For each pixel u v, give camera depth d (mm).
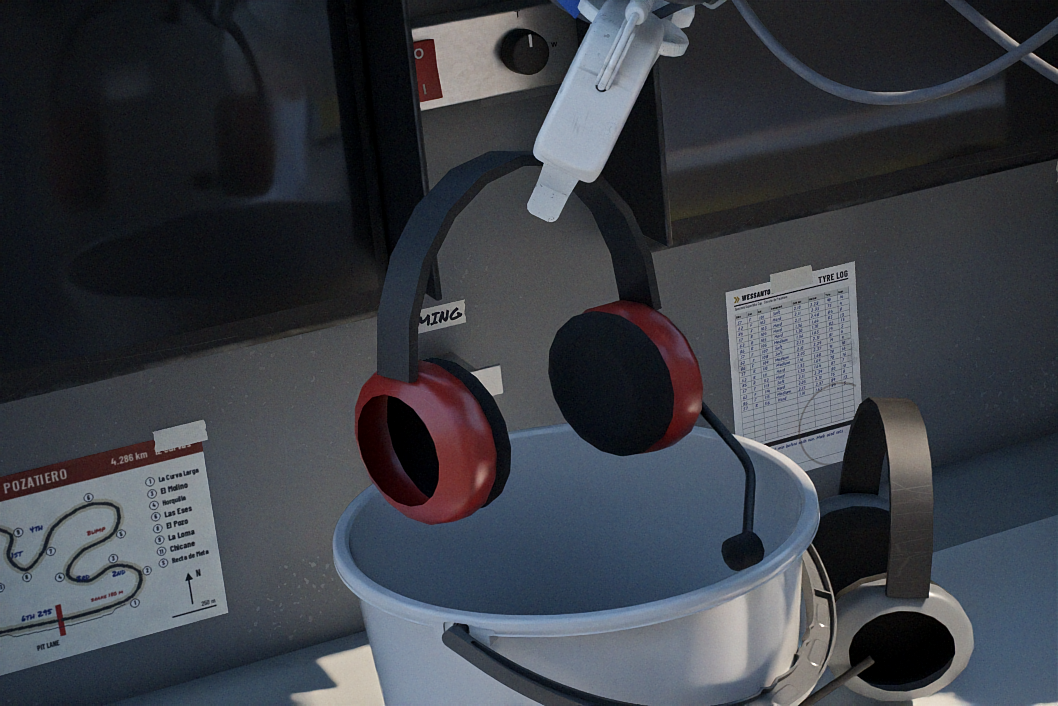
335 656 1695
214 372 1621
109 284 1491
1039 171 1882
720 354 1799
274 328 1549
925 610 1487
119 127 1465
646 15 1096
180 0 1459
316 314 1559
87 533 1613
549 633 1168
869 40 1687
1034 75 1759
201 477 1639
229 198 1509
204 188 1500
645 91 1548
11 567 1596
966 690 1551
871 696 1512
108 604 1635
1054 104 1775
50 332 1482
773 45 1062
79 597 1624
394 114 1501
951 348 1894
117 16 1445
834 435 1866
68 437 1588
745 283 1790
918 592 1484
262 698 1642
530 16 1612
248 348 1627
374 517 1348
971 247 1874
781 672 1263
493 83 1614
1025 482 1873
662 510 1418
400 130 1497
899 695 1509
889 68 1701
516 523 1427
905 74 1709
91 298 1488
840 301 1833
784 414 1840
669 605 1171
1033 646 1601
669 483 1411
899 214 1835
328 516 1691
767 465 1347
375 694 1632
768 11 1644
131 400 1601
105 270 1487
